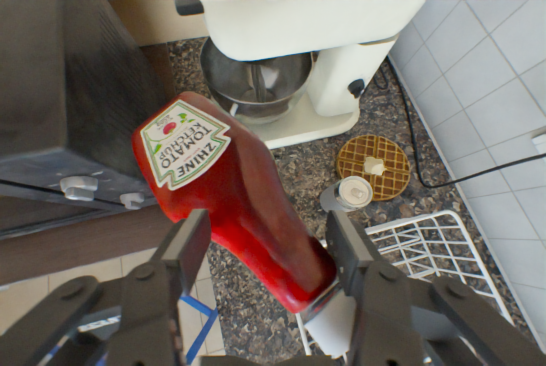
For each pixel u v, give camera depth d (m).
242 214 0.110
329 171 0.506
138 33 0.550
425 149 0.535
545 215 0.368
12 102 0.190
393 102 0.569
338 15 0.260
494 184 0.433
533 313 0.423
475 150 0.452
